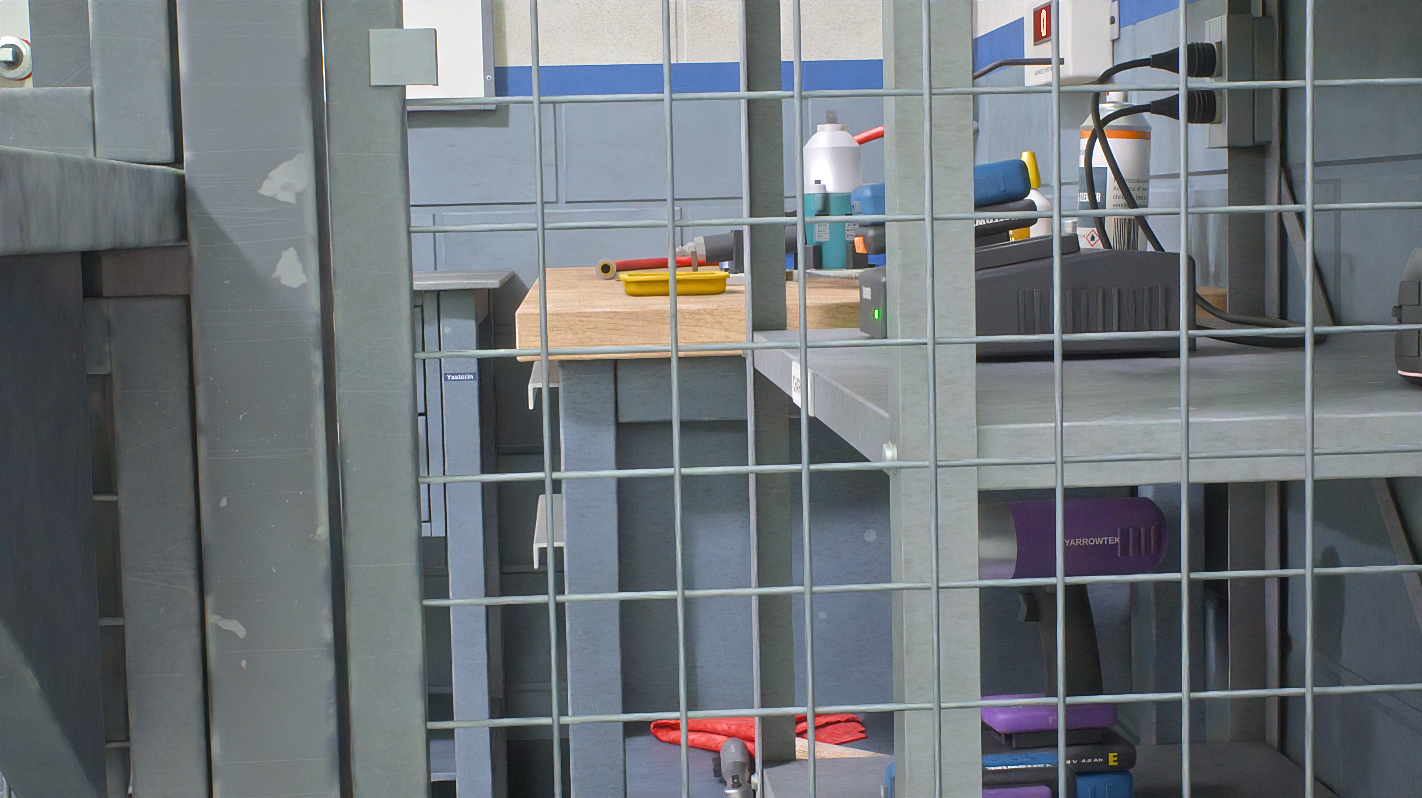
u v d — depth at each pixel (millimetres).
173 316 845
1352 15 1639
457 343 2914
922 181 948
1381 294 1597
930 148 869
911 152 946
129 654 856
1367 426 975
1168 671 1944
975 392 958
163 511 851
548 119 3506
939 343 879
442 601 874
